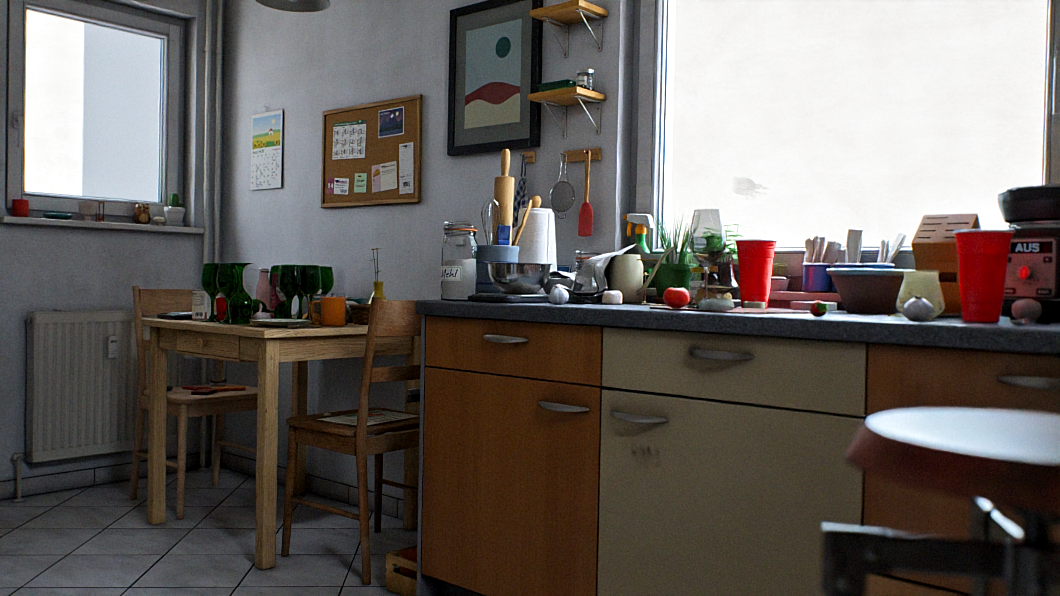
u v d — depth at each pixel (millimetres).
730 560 1856
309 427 2838
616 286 2458
